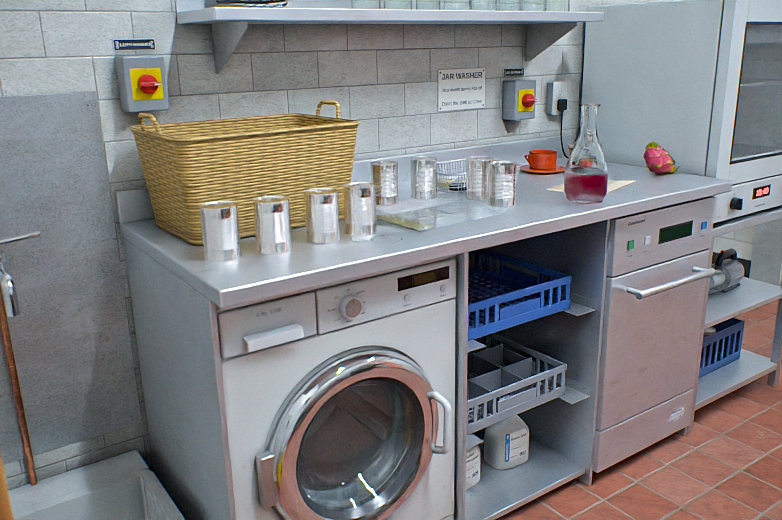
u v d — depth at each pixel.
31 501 1.724
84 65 1.659
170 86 1.783
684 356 2.310
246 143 1.541
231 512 1.456
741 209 2.309
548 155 2.318
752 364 2.760
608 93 2.507
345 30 2.029
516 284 2.210
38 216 1.673
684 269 2.194
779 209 2.517
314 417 1.507
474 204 1.887
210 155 1.500
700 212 2.171
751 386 2.800
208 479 1.539
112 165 1.745
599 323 2.039
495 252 2.265
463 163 2.274
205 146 1.486
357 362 1.538
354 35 2.049
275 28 1.907
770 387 2.791
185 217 1.549
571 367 2.161
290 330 1.433
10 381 1.720
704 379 2.646
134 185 1.787
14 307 1.427
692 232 2.170
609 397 2.116
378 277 1.565
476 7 2.274
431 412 1.690
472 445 1.872
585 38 2.545
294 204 1.665
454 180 2.214
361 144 2.146
